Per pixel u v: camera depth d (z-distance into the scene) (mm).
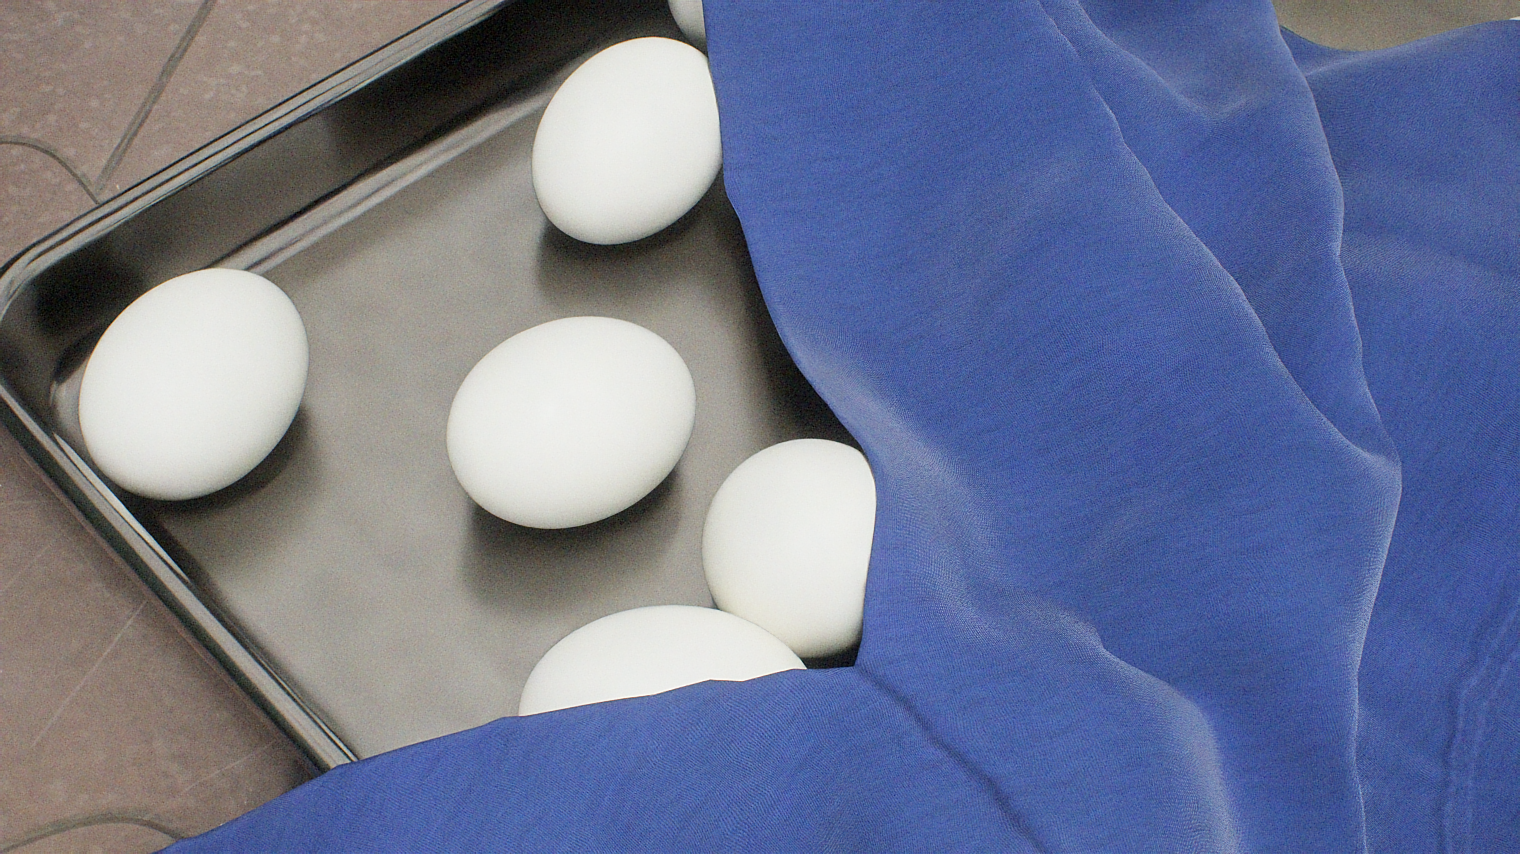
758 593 340
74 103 457
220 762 354
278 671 364
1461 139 430
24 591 372
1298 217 398
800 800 328
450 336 421
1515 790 372
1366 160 428
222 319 367
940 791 319
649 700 324
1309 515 347
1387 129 432
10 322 381
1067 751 324
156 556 344
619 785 320
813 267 416
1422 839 363
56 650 365
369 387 410
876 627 332
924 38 433
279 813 324
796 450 348
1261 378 358
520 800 316
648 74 420
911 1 437
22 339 386
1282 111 420
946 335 399
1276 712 346
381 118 439
